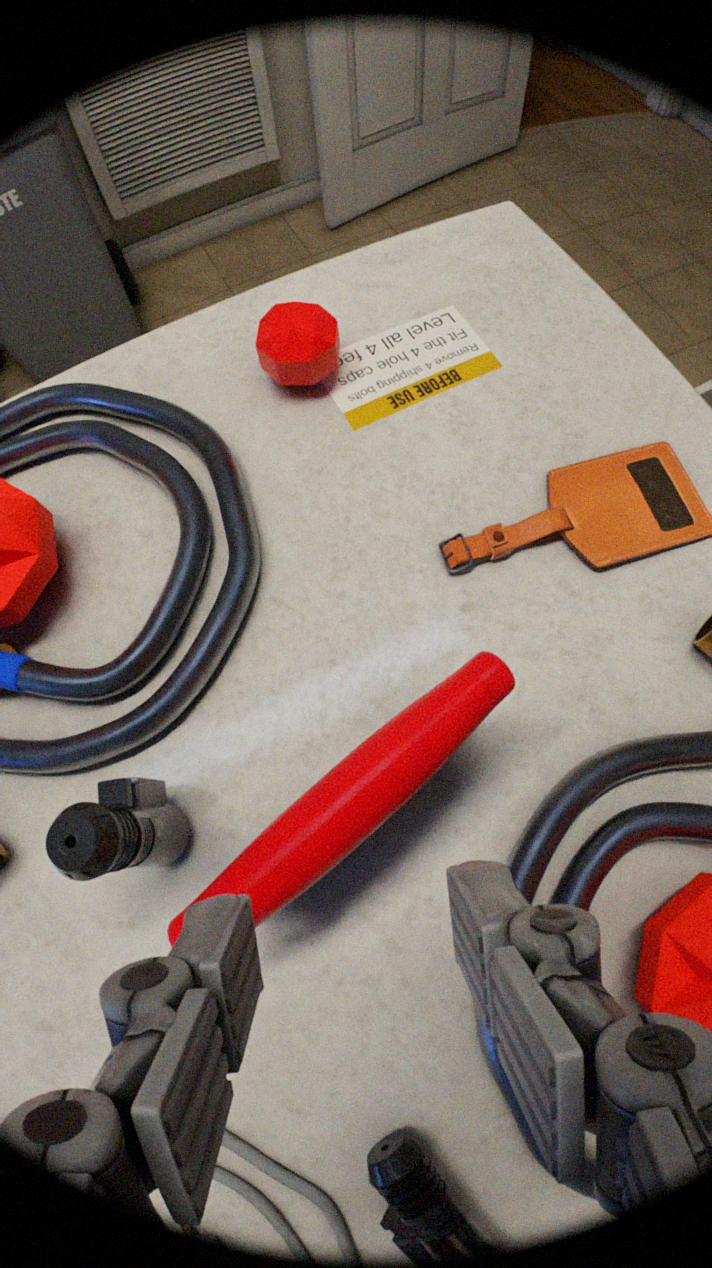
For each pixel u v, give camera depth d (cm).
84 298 134.0
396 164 167.8
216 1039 7.7
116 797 23.4
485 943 9.0
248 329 39.2
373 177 167.1
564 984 7.2
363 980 26.5
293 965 26.8
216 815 29.1
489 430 36.1
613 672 31.0
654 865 27.9
